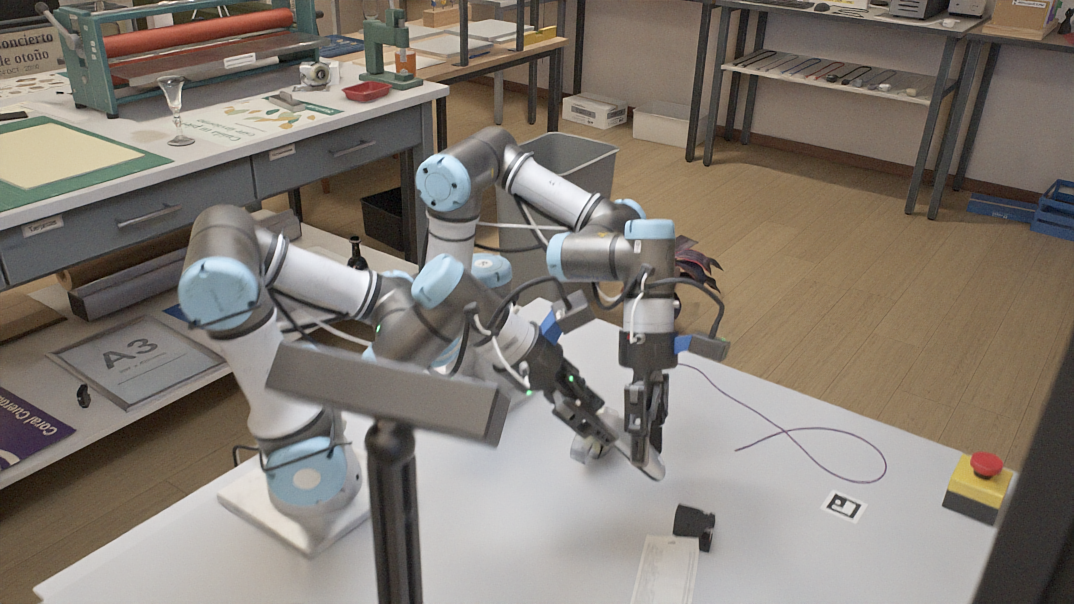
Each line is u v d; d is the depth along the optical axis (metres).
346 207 4.277
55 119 2.422
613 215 1.187
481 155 1.184
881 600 1.083
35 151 2.172
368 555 1.127
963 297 3.608
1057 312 3.515
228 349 0.931
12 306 2.852
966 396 2.964
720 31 4.589
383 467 0.463
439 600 1.064
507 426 1.378
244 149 2.285
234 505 1.183
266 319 0.929
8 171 2.046
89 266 2.984
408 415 0.433
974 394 2.976
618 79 5.713
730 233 4.124
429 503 1.216
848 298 3.573
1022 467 0.229
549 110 4.183
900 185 4.759
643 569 1.117
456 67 3.497
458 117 5.652
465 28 3.443
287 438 0.980
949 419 2.844
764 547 1.158
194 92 2.710
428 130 2.904
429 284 0.942
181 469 2.523
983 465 1.196
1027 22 3.825
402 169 3.468
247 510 1.173
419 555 0.509
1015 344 3.281
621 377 1.510
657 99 5.602
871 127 4.888
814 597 1.084
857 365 3.120
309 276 1.016
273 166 2.435
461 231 1.200
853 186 4.726
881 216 4.360
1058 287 3.713
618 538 1.166
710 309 3.459
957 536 1.187
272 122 2.461
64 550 2.233
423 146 2.911
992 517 1.198
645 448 1.077
